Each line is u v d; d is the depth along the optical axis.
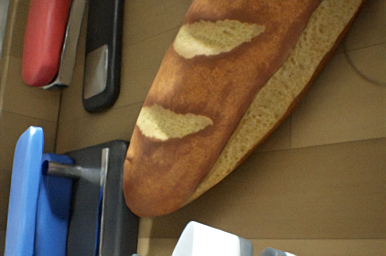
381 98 0.257
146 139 0.311
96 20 0.444
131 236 0.373
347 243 0.260
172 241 0.353
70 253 0.405
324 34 0.271
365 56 0.267
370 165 0.257
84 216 0.399
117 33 0.424
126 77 0.416
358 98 0.267
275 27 0.261
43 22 0.397
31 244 0.338
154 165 0.311
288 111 0.292
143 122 0.316
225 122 0.286
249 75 0.272
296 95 0.283
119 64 0.421
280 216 0.293
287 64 0.278
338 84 0.277
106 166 0.383
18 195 0.351
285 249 0.287
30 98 0.466
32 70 0.397
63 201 0.409
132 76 0.411
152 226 0.369
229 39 0.275
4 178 0.449
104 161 0.385
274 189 0.299
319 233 0.273
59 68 0.403
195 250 0.063
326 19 0.269
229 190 0.323
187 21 0.294
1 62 0.462
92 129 0.439
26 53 0.407
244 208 0.313
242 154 0.302
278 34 0.262
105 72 0.420
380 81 0.259
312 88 0.289
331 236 0.268
